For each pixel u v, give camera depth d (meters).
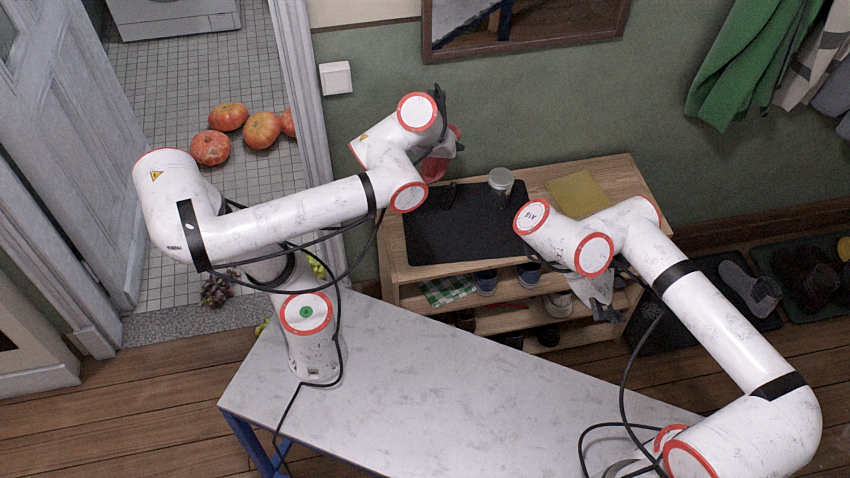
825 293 2.379
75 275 2.070
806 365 2.371
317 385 1.537
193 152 2.840
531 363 1.612
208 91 3.194
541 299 2.225
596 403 1.553
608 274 1.296
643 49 1.764
